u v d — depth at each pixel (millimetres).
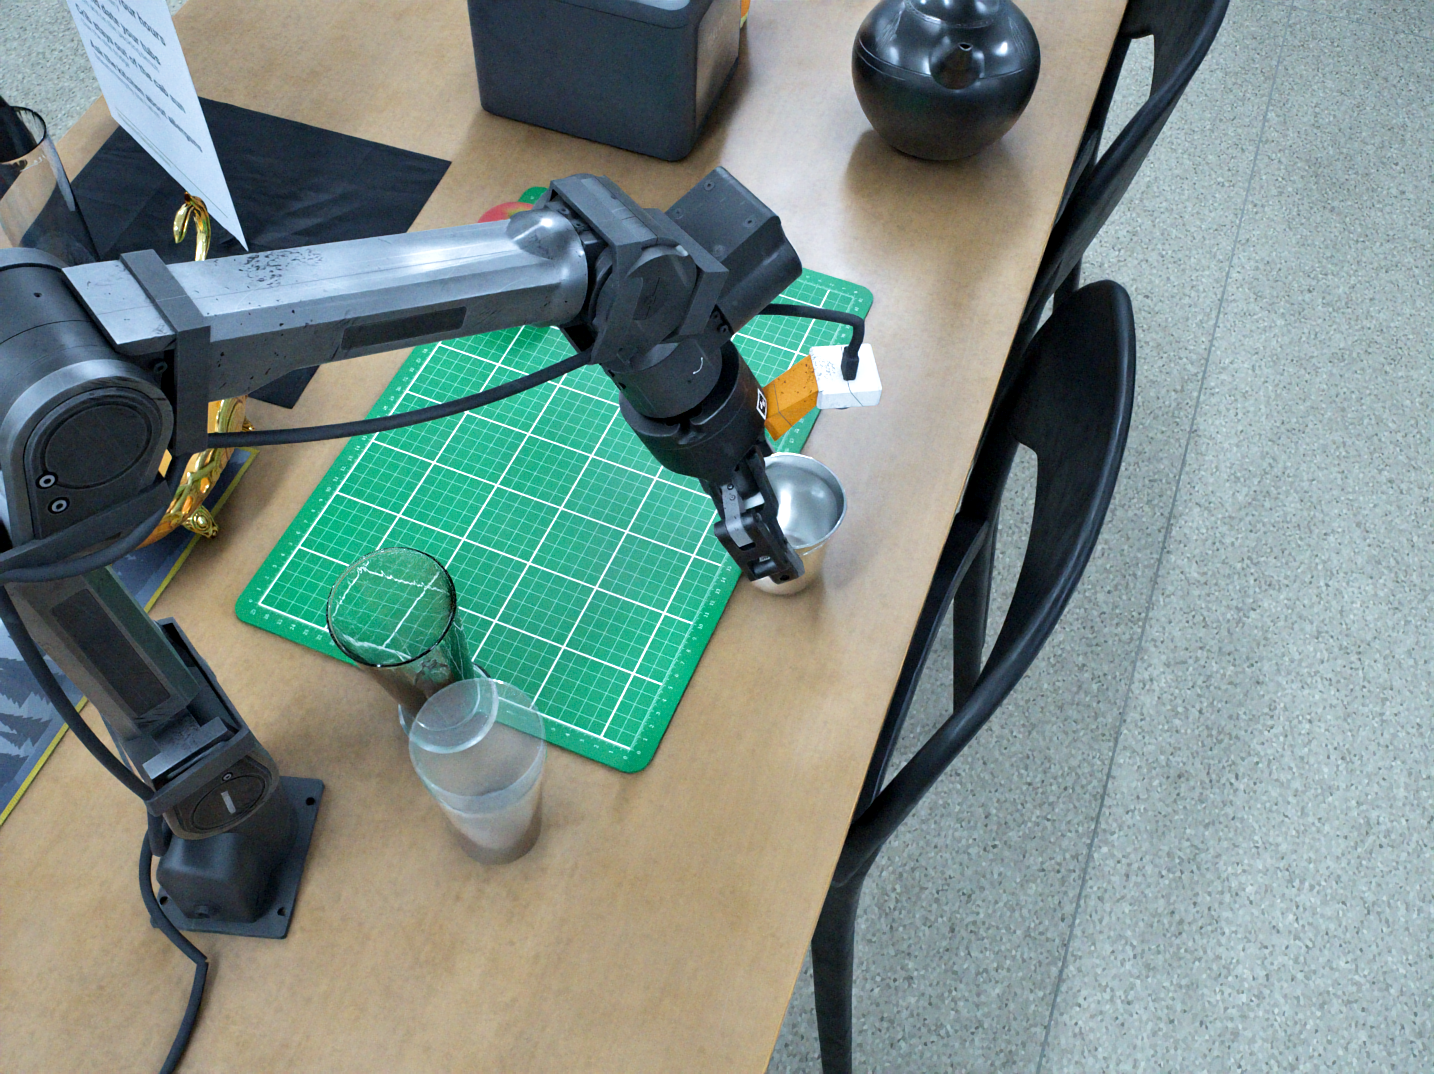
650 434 819
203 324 560
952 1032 1560
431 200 1197
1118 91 2406
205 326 559
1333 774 1733
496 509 1024
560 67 1180
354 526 1014
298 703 942
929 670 1802
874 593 994
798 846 893
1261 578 1884
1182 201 2265
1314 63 2453
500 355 1102
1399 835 1691
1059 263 1285
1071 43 1319
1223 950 1613
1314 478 1974
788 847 892
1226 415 2032
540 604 981
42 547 558
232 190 1199
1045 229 1188
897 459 1057
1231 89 2413
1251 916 1635
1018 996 1582
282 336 591
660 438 818
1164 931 1624
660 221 756
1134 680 1799
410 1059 820
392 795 907
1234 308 2143
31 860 881
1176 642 1829
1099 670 1806
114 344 542
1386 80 2431
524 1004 838
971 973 1595
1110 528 1924
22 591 597
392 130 1243
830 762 924
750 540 850
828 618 982
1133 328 1055
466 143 1235
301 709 939
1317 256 2204
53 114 2339
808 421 1071
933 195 1208
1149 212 2251
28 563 560
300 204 1191
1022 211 1199
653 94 1168
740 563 868
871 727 938
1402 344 2109
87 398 525
